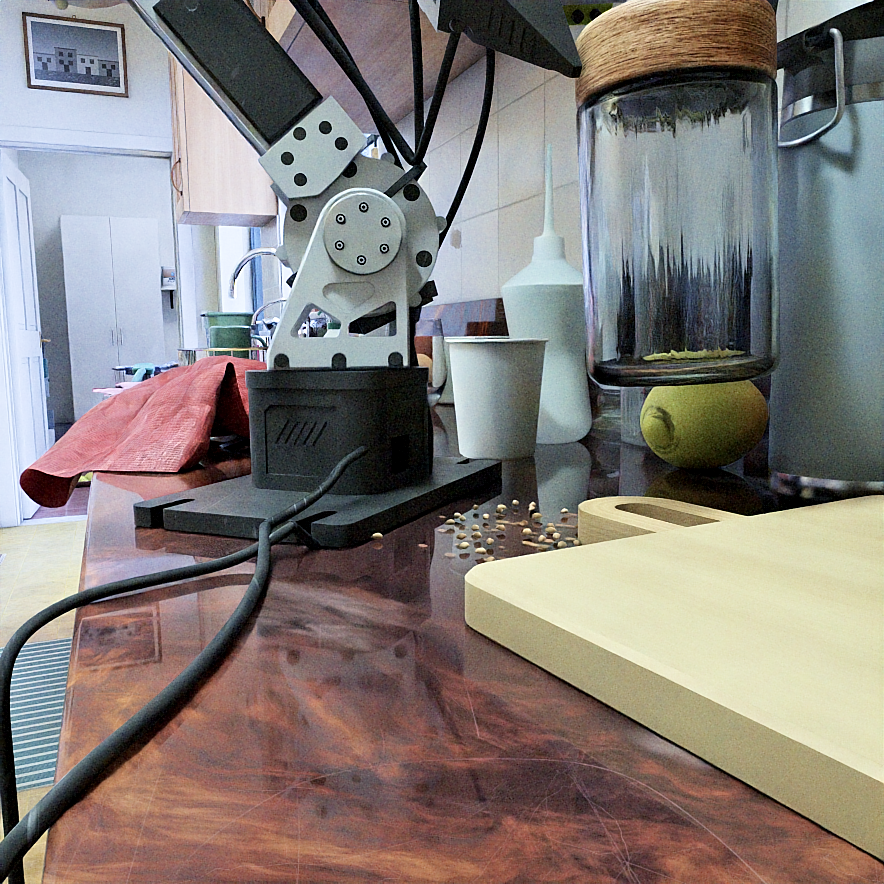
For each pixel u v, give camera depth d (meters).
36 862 1.568
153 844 0.150
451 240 1.483
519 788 0.167
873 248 0.386
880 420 0.395
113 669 0.231
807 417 0.412
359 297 0.429
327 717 0.200
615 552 0.284
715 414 0.529
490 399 0.610
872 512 0.342
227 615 0.275
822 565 0.265
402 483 0.455
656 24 0.309
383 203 0.420
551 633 0.221
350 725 0.195
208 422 0.607
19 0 4.204
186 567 0.315
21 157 6.584
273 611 0.279
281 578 0.318
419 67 0.410
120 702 0.209
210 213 2.895
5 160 4.501
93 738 0.191
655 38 0.310
